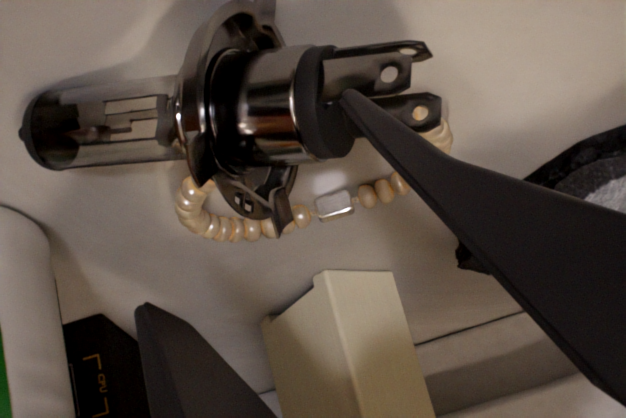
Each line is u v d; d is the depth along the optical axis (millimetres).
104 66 217
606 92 285
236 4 194
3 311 236
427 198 143
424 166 146
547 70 265
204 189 261
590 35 255
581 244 123
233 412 169
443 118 275
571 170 306
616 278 118
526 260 127
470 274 391
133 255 302
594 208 124
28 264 250
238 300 355
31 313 243
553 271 124
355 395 329
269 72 186
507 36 246
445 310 422
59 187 257
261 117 186
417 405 340
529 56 257
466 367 444
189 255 312
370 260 352
